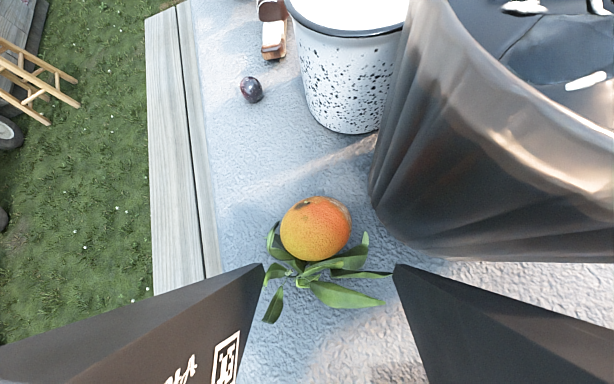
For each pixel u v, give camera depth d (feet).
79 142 4.422
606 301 0.348
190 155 1.844
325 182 0.507
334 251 0.356
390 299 0.414
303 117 0.569
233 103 0.631
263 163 0.555
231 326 0.246
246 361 0.436
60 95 4.419
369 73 0.341
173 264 1.586
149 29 2.464
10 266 3.885
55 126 4.731
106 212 3.709
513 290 0.379
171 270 1.576
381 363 0.389
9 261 3.924
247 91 0.561
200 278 1.513
